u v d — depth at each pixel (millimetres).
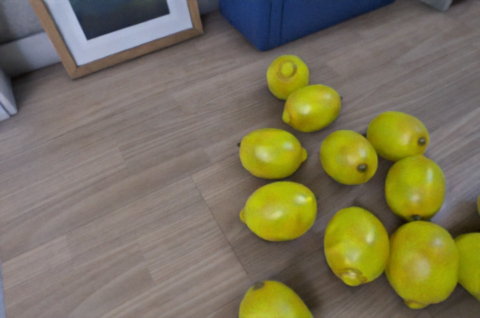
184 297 390
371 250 342
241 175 495
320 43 695
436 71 621
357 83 611
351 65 644
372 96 587
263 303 307
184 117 578
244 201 468
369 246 343
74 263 422
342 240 354
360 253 342
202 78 642
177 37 709
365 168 411
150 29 681
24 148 551
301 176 489
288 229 380
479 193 456
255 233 401
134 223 454
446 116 549
